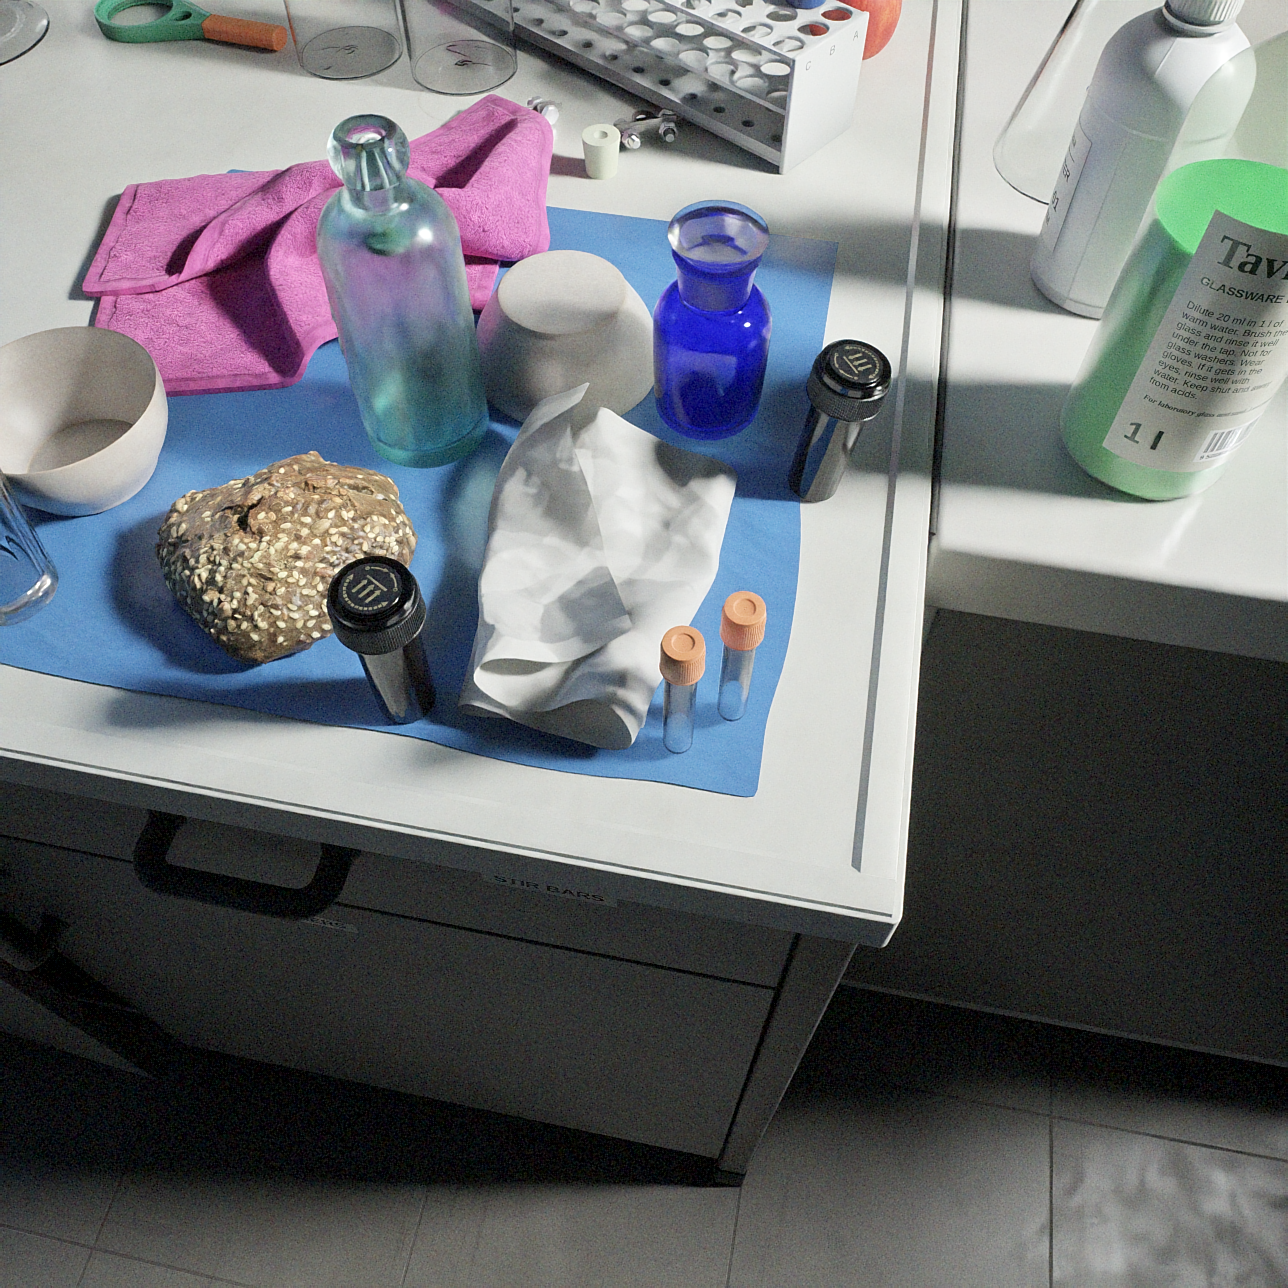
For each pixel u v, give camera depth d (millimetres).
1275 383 495
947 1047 1279
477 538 540
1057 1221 1178
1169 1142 1221
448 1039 888
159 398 530
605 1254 1161
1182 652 621
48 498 513
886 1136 1225
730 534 542
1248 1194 1191
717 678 496
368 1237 1169
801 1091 1252
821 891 439
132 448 517
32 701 491
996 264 659
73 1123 1230
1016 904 937
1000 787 782
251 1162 1209
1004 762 753
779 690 494
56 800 600
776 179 706
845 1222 1178
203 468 566
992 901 941
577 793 466
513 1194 1193
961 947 1038
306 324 592
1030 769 754
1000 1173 1204
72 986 1168
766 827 458
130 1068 1109
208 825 585
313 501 498
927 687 698
